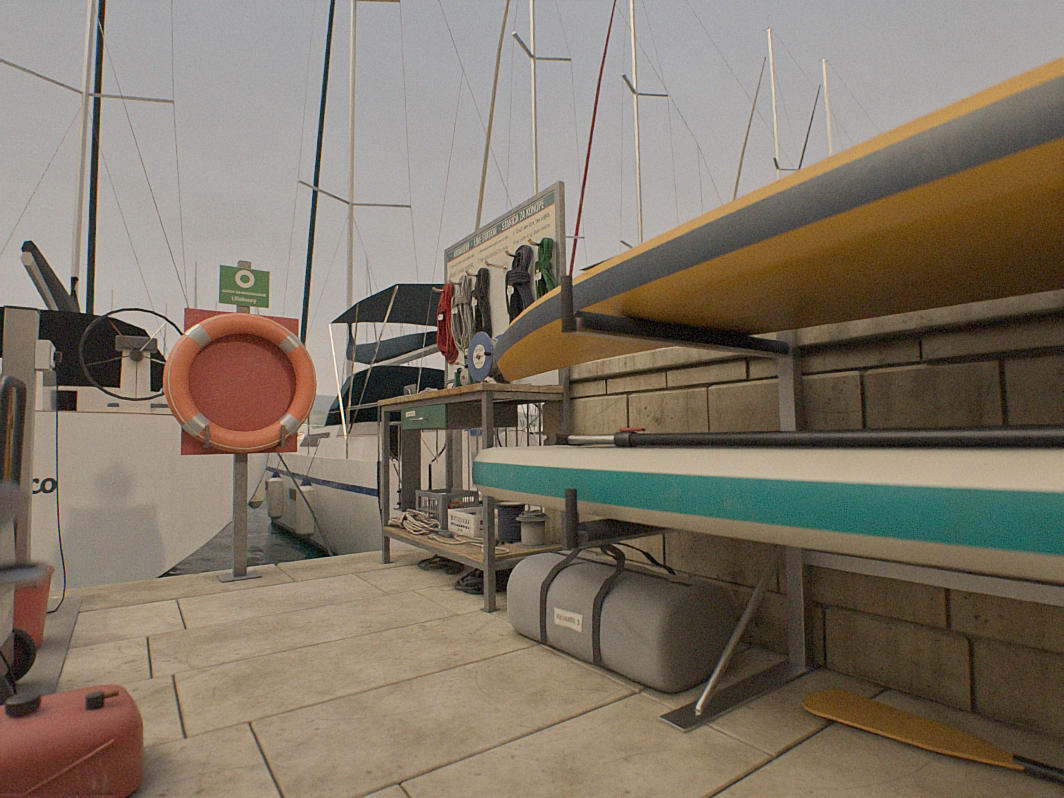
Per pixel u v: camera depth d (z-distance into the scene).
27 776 0.950
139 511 4.220
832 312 1.300
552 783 1.113
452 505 3.053
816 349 1.690
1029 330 1.263
